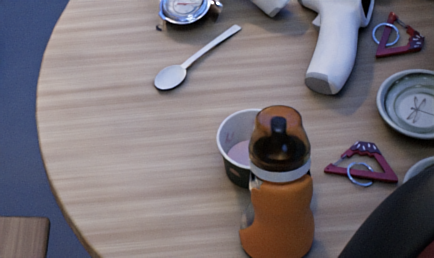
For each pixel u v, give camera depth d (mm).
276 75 1385
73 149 1328
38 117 1361
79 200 1283
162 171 1303
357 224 1249
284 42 1418
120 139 1335
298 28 1432
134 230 1256
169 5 1438
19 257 1573
